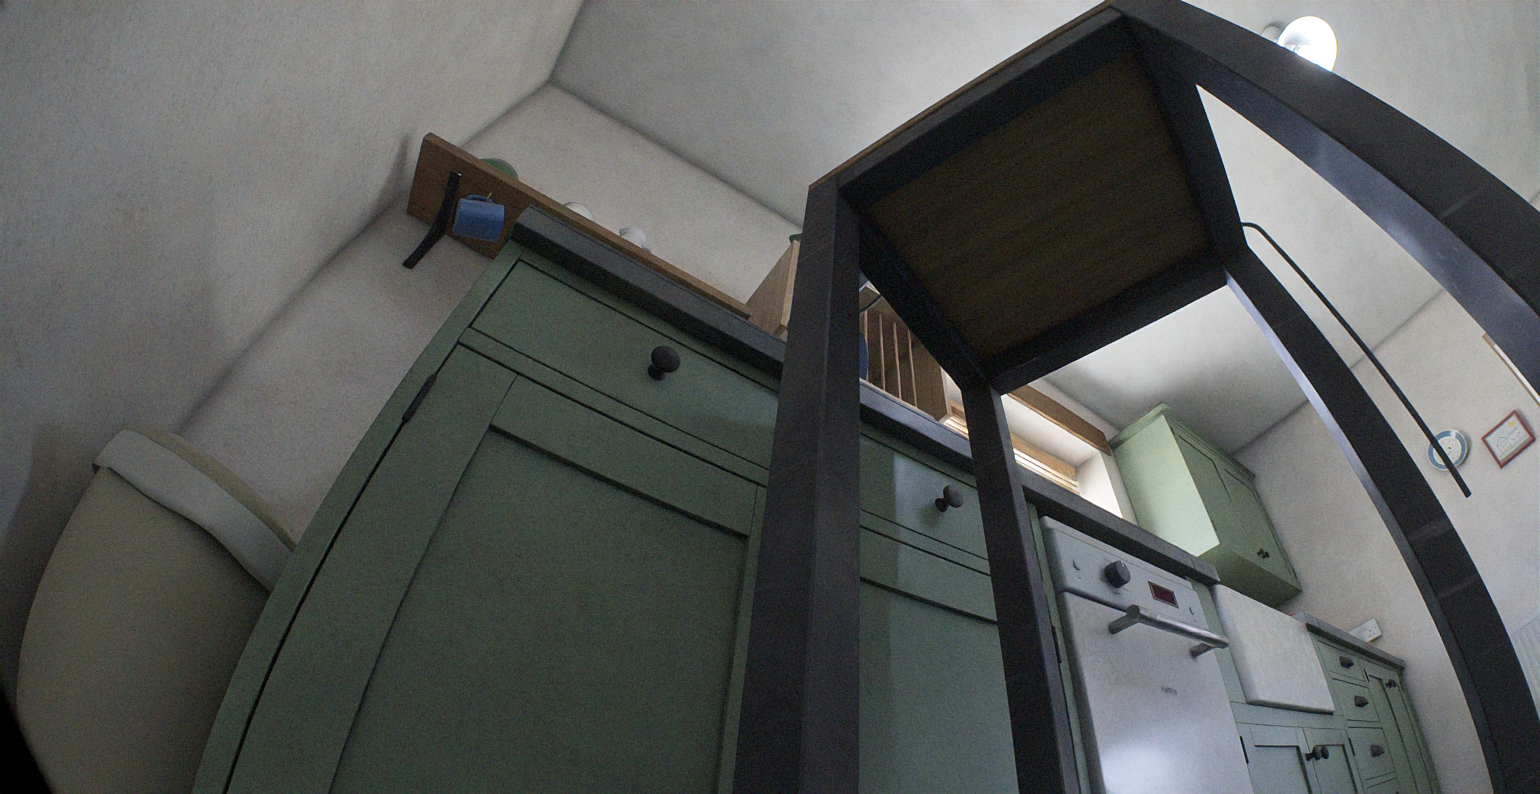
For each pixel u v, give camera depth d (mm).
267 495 715
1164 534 2307
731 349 688
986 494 634
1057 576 783
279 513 714
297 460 781
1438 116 1798
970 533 744
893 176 575
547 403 506
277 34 539
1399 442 383
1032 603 518
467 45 1145
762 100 1989
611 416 539
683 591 479
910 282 657
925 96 1968
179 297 563
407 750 280
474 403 460
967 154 596
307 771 226
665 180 1966
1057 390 2822
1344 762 997
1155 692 728
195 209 534
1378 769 1082
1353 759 1020
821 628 260
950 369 735
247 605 438
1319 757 865
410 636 327
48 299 295
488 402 469
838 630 269
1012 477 640
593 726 364
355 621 303
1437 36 1589
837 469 339
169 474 394
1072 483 2634
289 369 852
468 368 475
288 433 793
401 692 301
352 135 877
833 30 1831
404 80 960
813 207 586
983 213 639
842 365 408
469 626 357
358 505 349
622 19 1800
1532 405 1735
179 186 482
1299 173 2050
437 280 1178
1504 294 148
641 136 2055
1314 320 2522
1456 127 1811
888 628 579
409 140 1127
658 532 502
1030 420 2547
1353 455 416
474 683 335
